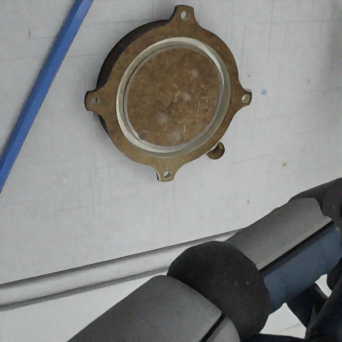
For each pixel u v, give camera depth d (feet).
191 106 0.844
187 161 0.891
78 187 0.885
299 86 0.994
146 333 0.213
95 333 0.221
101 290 0.989
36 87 0.757
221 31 0.866
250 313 0.237
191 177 0.981
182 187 0.982
